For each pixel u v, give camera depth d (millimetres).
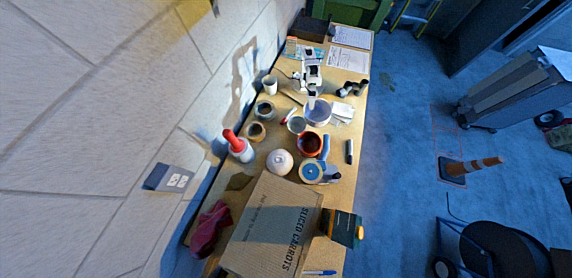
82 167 249
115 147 290
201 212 608
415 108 1939
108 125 269
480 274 1000
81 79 219
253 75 781
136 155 334
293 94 853
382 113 1896
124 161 313
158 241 470
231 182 643
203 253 541
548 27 1987
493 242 991
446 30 2499
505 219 1391
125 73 271
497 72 1434
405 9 2343
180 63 373
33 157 193
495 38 1630
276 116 806
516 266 842
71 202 245
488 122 1651
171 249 544
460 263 1245
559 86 1097
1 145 165
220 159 708
